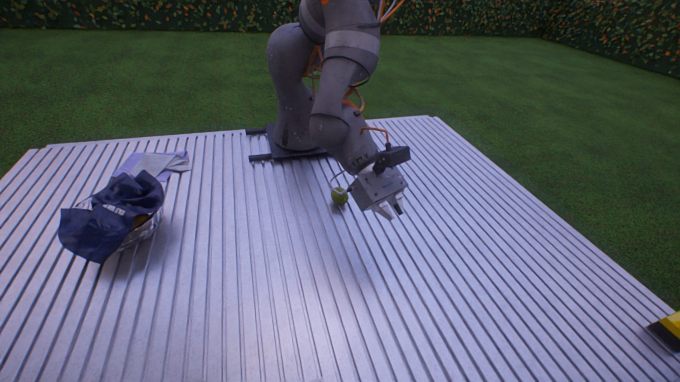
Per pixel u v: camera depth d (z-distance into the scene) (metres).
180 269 0.716
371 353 0.599
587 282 0.783
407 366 0.596
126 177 0.811
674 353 0.650
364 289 0.713
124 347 0.571
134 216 0.688
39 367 0.534
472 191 1.061
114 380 0.527
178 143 1.152
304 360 0.578
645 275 1.734
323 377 0.558
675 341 0.651
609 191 2.398
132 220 0.687
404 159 0.582
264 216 0.878
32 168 0.964
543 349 0.633
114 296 0.649
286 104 1.037
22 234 0.758
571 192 2.343
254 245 0.790
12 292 0.637
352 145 0.639
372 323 0.660
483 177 1.138
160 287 0.686
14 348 0.554
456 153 1.266
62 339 0.573
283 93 1.004
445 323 0.662
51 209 0.832
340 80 0.602
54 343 0.574
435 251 0.825
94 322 0.602
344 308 0.670
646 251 1.891
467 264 0.799
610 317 0.707
